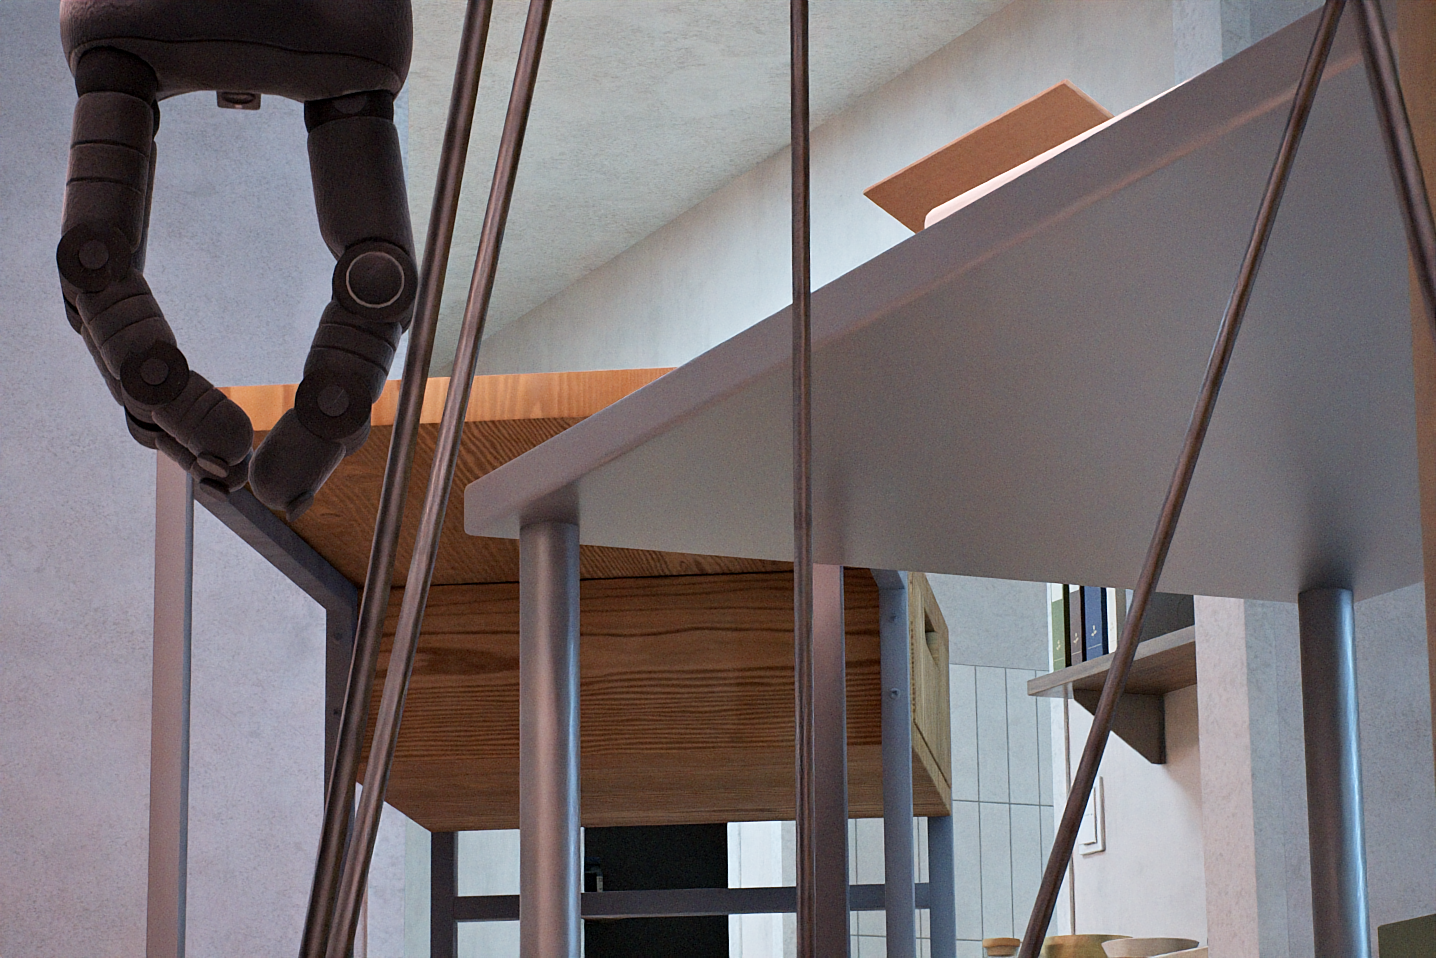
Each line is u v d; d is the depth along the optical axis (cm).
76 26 131.4
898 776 346.5
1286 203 204.5
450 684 355.7
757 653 352.7
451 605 357.2
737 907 391.8
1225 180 200.5
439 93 773.0
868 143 774.5
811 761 129.2
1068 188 205.8
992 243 212.6
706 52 751.6
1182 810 652.8
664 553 346.5
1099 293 220.3
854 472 261.2
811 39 745.2
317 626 457.4
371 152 132.1
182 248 459.9
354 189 131.6
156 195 459.9
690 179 828.0
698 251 842.1
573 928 269.4
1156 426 250.1
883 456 257.0
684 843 1414.9
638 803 380.5
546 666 272.4
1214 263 214.9
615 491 265.7
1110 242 210.8
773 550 284.4
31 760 440.8
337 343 130.5
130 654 447.8
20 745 440.6
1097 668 640.5
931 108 752.0
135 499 451.6
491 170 820.6
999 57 729.6
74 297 129.9
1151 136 198.8
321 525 334.2
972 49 739.2
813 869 128.6
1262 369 236.8
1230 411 246.6
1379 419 249.0
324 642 457.4
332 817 98.8
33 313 451.1
